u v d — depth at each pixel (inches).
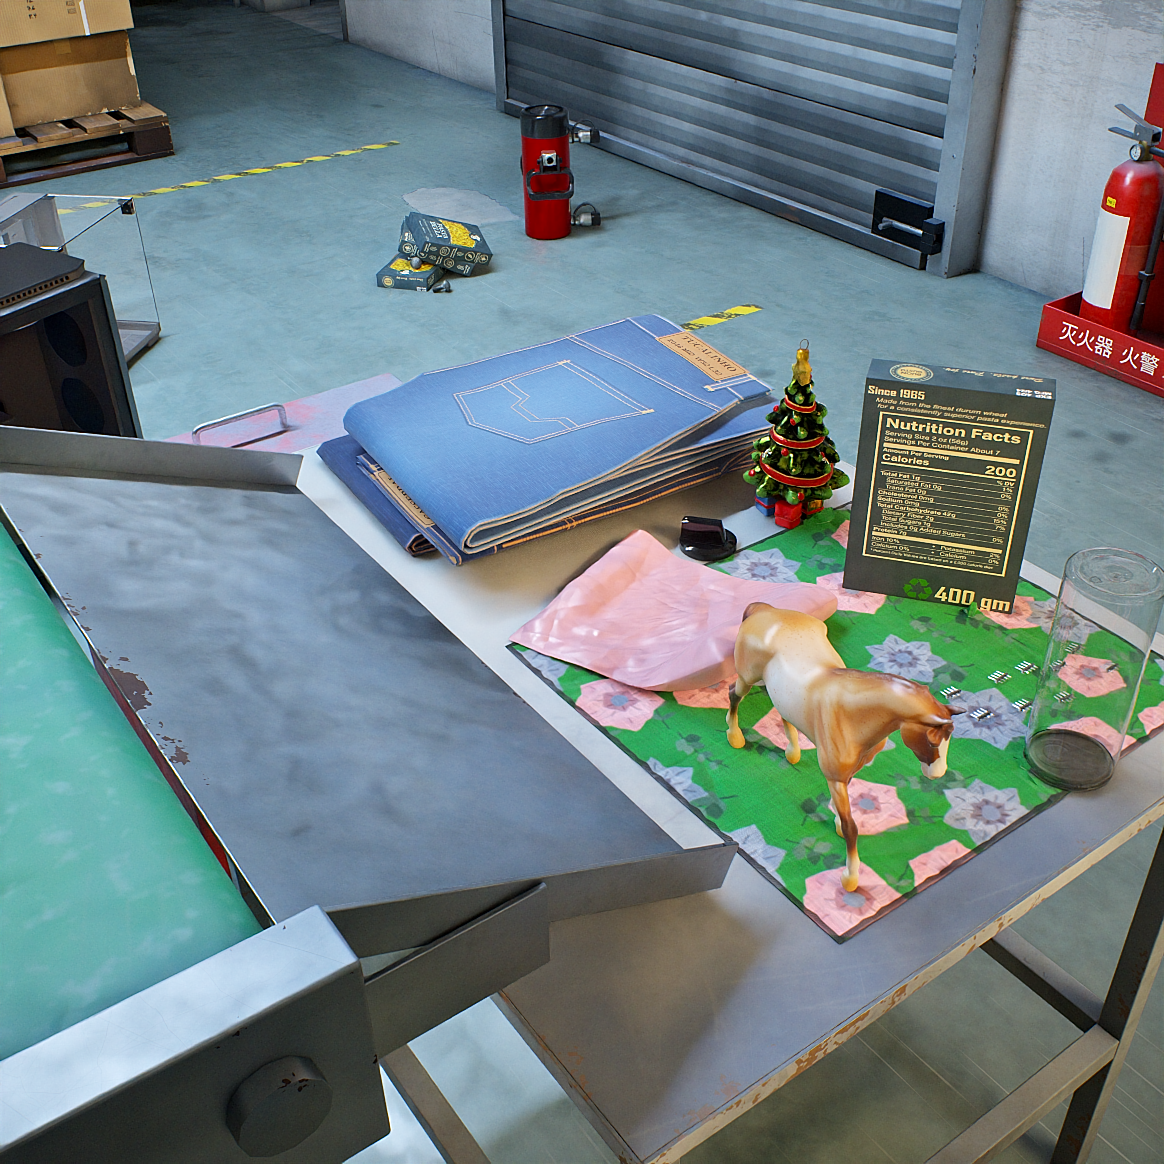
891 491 39.22
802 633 31.46
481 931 25.68
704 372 49.65
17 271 79.85
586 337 52.39
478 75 192.21
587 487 43.00
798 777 34.43
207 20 241.23
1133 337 110.07
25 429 40.03
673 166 154.44
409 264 128.65
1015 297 122.70
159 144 165.43
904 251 129.27
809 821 33.07
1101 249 106.59
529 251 135.00
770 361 111.60
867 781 34.25
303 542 42.05
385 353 114.33
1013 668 38.11
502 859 28.68
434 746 32.40
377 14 211.01
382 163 162.16
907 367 37.95
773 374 109.44
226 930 23.08
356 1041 22.34
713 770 34.70
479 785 31.34
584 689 37.65
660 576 42.25
